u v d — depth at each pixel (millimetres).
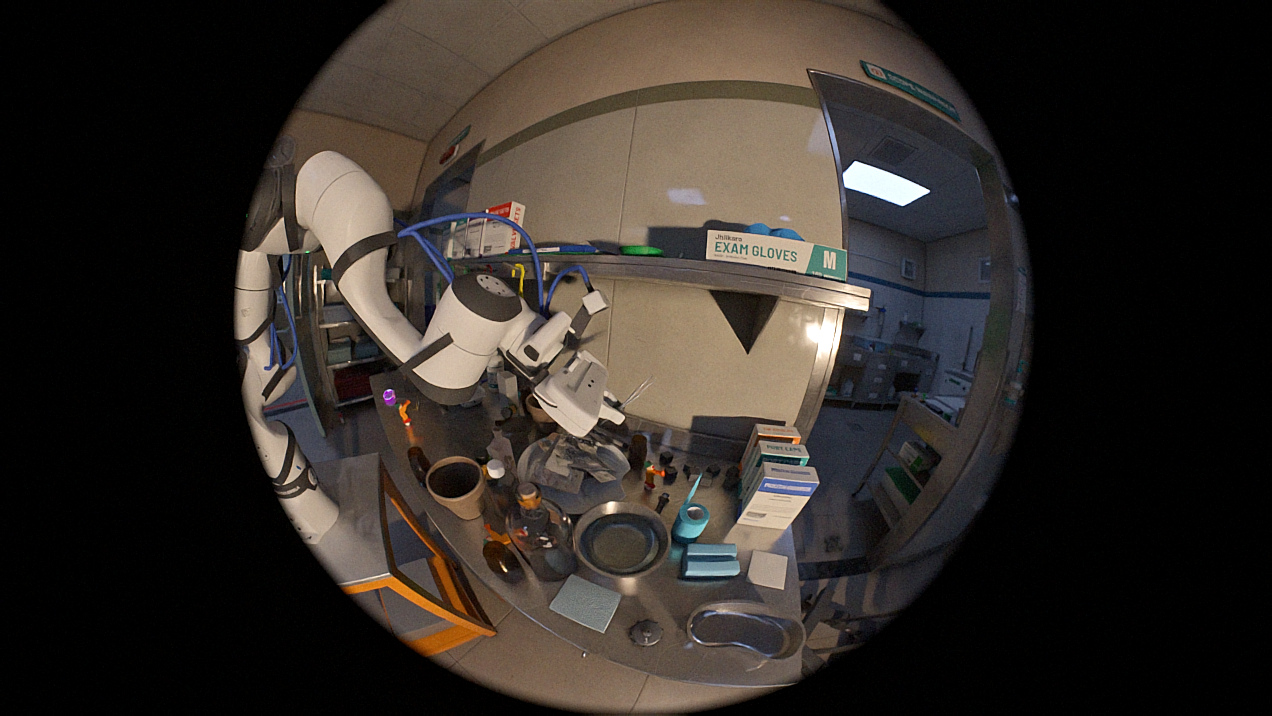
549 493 348
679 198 516
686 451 551
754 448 414
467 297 189
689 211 511
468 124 968
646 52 479
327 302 773
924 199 903
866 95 236
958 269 898
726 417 518
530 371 279
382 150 910
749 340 486
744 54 358
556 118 643
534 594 134
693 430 554
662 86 482
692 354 541
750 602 112
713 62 406
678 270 300
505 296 236
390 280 1190
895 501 428
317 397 505
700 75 435
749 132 419
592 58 564
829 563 396
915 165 662
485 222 587
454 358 192
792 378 448
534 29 515
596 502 344
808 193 389
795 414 446
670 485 421
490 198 809
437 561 302
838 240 374
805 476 255
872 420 1649
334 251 90
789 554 190
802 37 239
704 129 463
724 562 194
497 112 818
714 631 86
